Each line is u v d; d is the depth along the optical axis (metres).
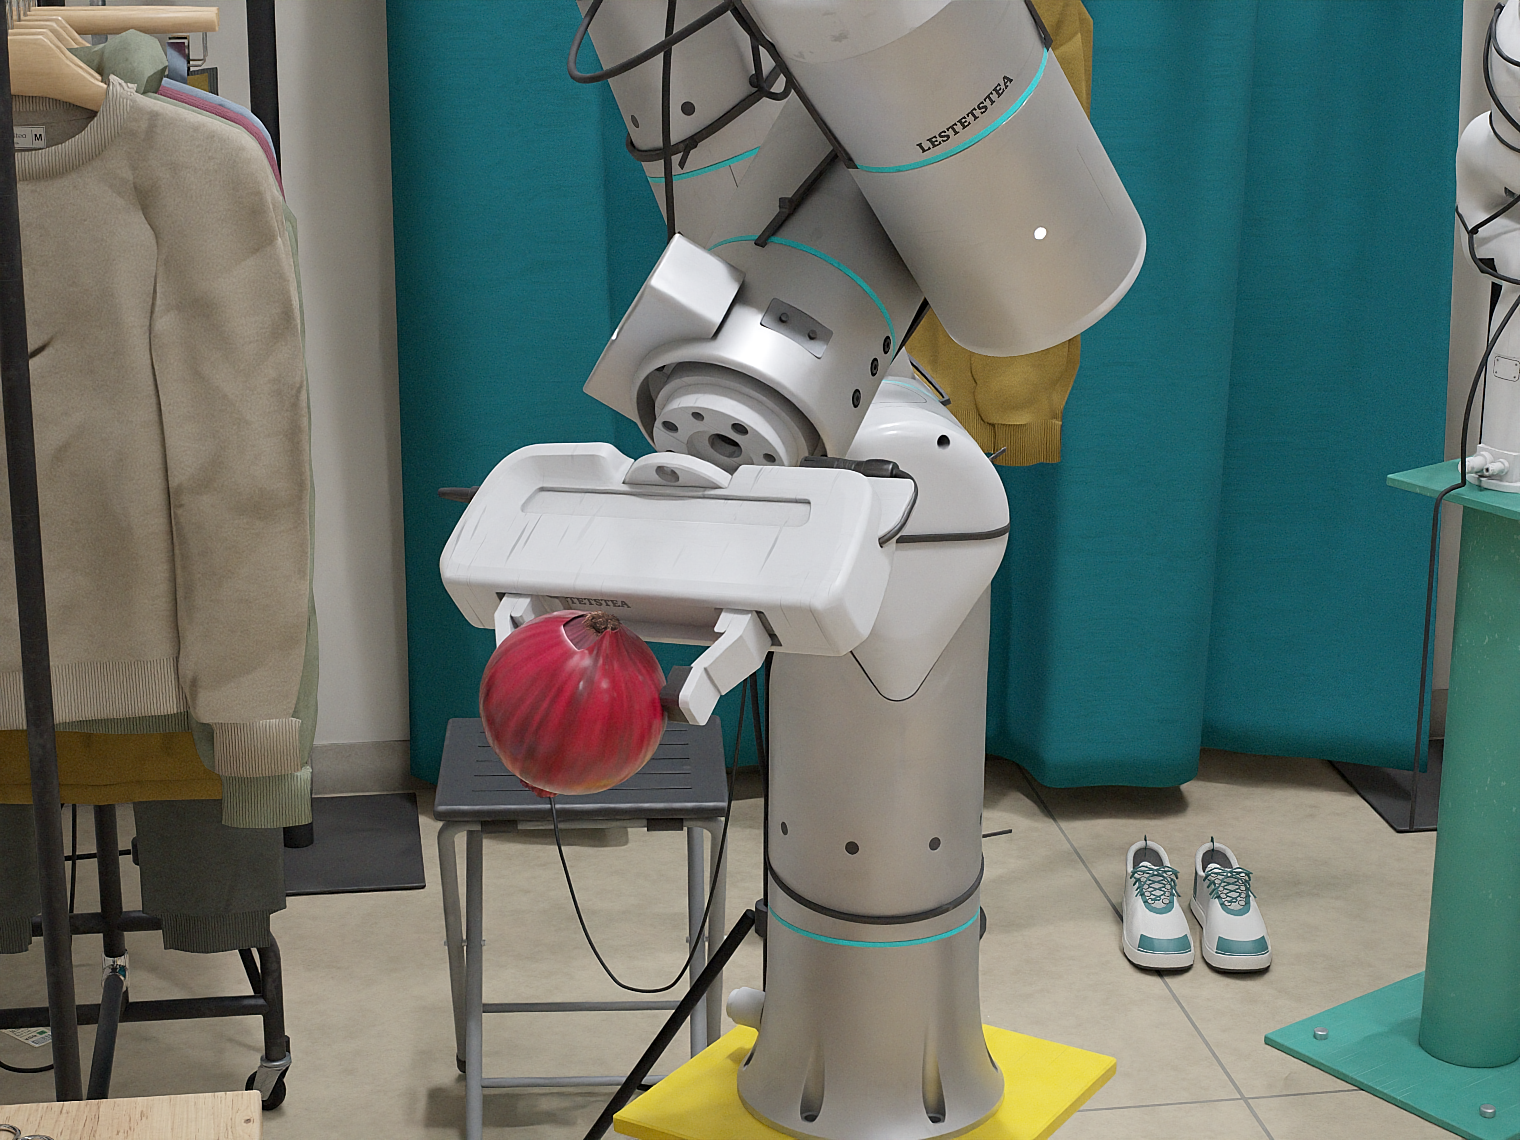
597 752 1.102
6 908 2.982
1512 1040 3.423
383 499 4.206
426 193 3.822
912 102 1.138
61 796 2.902
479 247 3.830
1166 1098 3.371
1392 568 4.213
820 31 1.120
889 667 1.530
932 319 3.555
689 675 1.119
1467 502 3.199
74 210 2.510
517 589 1.185
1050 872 4.037
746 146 1.519
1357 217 4.143
